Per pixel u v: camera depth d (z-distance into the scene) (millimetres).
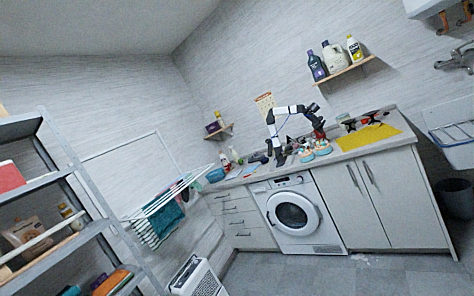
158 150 2031
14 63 1389
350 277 1521
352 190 1441
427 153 1699
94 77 1768
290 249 1969
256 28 1971
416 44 1488
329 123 1979
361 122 1702
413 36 1479
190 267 1677
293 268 1839
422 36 1458
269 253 2161
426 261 1376
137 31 1814
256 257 2199
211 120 2660
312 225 1687
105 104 1771
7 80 1337
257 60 2082
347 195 1472
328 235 1700
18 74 1388
